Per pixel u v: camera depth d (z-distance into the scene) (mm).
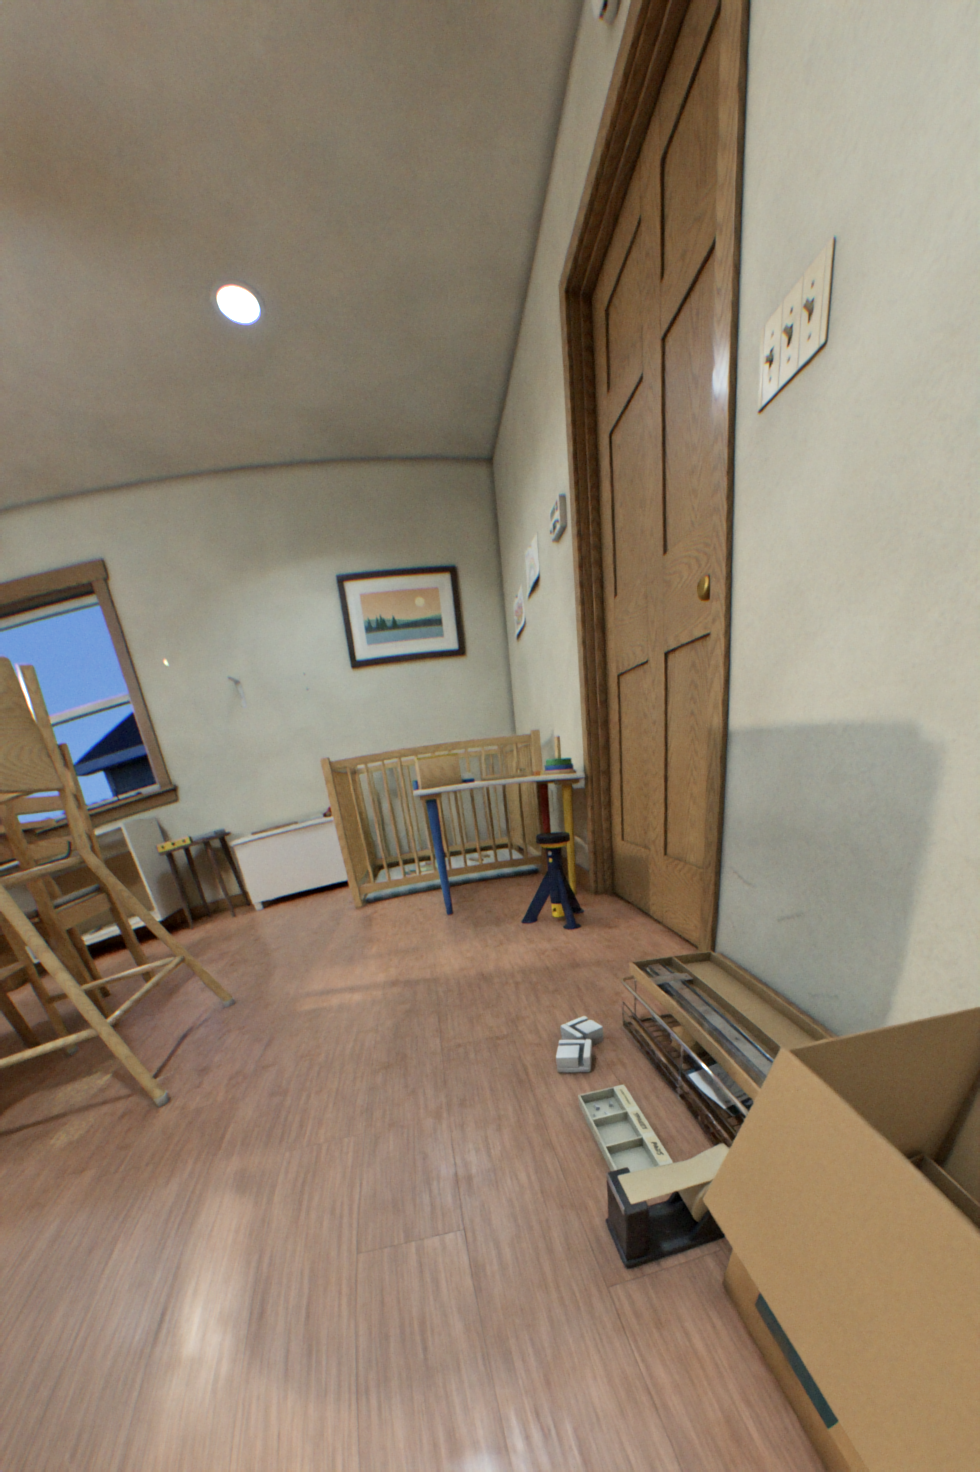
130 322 604
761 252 285
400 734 2416
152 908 2438
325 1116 818
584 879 1982
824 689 567
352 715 2255
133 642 1581
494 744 1846
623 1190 526
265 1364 455
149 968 1097
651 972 923
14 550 1128
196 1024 1205
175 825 2233
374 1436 403
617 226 465
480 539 1835
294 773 2339
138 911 977
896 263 204
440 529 1749
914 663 423
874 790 562
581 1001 1114
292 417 1099
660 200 373
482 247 629
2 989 1057
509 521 1617
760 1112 346
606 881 1861
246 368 850
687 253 394
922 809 502
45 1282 511
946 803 466
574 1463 388
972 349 206
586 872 1931
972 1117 468
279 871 2354
